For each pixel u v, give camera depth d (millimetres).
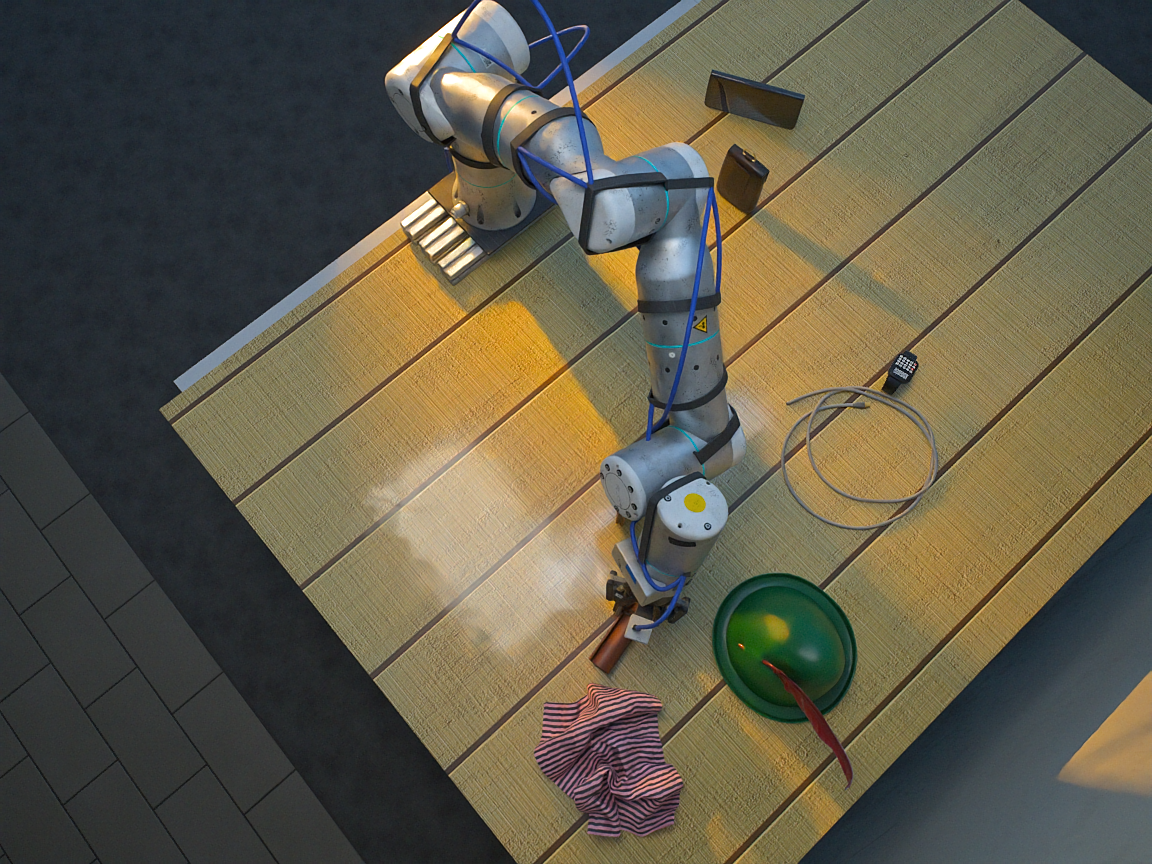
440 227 1639
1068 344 1613
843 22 1822
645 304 1147
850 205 1698
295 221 2537
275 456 1553
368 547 1506
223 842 2047
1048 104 1763
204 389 1589
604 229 1048
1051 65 1790
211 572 2245
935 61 1794
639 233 1077
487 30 1249
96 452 2337
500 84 1174
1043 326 1624
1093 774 1366
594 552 1503
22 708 2134
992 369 1599
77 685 2150
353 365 1602
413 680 1442
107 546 2248
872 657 1452
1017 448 1556
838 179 1714
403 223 1642
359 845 2060
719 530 1141
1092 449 1555
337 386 1591
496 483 1538
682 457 1217
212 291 2473
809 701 1287
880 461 1549
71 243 2517
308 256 2505
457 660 1451
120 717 2128
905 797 1863
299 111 2645
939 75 1784
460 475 1542
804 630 1352
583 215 1058
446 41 1229
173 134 2622
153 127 2629
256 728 2120
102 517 2270
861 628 1466
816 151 1733
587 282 1651
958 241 1675
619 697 1382
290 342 1616
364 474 1543
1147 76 2679
